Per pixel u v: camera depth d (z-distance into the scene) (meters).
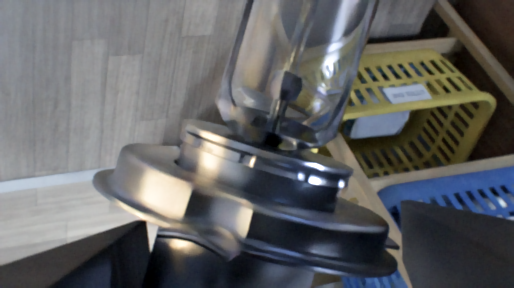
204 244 0.079
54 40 1.389
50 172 1.641
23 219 1.721
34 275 0.086
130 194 0.093
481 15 1.640
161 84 1.568
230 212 0.087
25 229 1.750
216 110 1.686
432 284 0.103
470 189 1.329
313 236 0.088
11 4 1.301
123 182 0.095
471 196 1.408
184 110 1.649
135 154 0.097
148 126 1.646
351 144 1.738
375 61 1.538
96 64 1.467
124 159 0.096
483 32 1.641
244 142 0.095
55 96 1.488
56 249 0.099
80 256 0.094
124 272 0.106
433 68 1.551
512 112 1.591
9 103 1.459
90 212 1.789
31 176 1.628
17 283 0.082
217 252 0.079
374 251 0.096
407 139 1.775
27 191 1.658
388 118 1.689
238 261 0.094
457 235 0.091
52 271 0.087
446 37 1.760
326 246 0.089
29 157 1.585
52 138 1.569
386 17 1.663
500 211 1.299
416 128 1.765
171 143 1.713
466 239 0.088
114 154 1.672
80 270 0.089
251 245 0.086
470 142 1.611
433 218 0.100
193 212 0.088
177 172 0.092
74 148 1.613
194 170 0.097
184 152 0.100
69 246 0.101
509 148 1.613
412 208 0.110
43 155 1.595
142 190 0.091
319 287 1.538
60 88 1.478
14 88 1.437
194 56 1.544
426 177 1.330
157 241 0.102
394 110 1.417
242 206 0.087
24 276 0.085
